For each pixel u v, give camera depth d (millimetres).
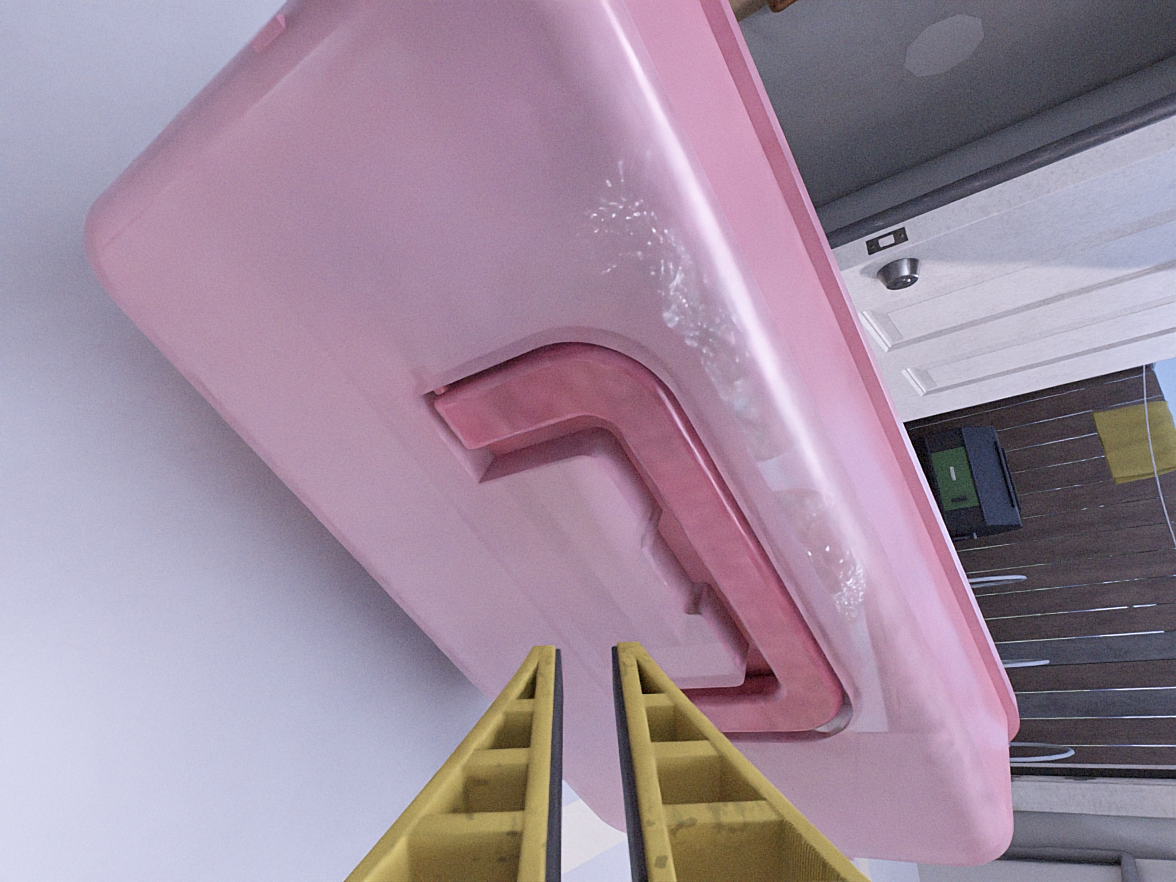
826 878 73
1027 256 1073
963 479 3993
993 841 218
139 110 317
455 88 123
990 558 4341
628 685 109
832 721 212
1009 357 1469
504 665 286
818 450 156
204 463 301
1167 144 857
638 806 84
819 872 74
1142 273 1162
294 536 327
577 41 113
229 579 298
